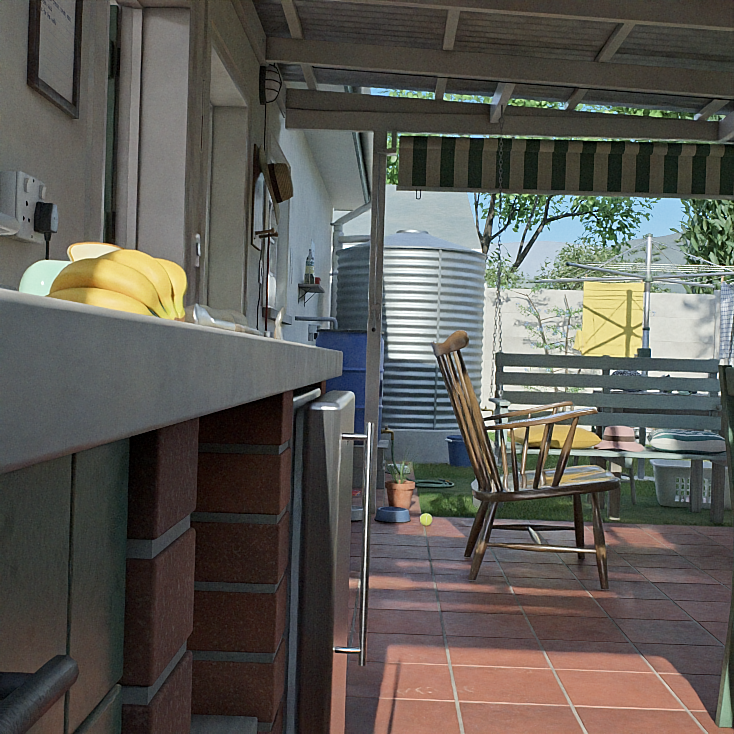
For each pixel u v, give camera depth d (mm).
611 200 24906
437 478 7328
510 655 2927
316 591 1306
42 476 408
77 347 308
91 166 2168
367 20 4479
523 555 4470
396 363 8570
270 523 1178
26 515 392
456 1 3776
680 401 5288
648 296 7688
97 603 492
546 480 4162
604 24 4292
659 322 12356
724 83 4624
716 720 2404
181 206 3180
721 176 5510
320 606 1306
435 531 5029
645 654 2980
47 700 303
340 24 4561
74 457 450
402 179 5554
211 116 4408
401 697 2532
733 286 7879
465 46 4711
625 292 8455
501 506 5894
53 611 427
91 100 2164
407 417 8551
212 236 4422
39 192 1785
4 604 372
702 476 5982
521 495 3841
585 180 5529
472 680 2685
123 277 961
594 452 4791
